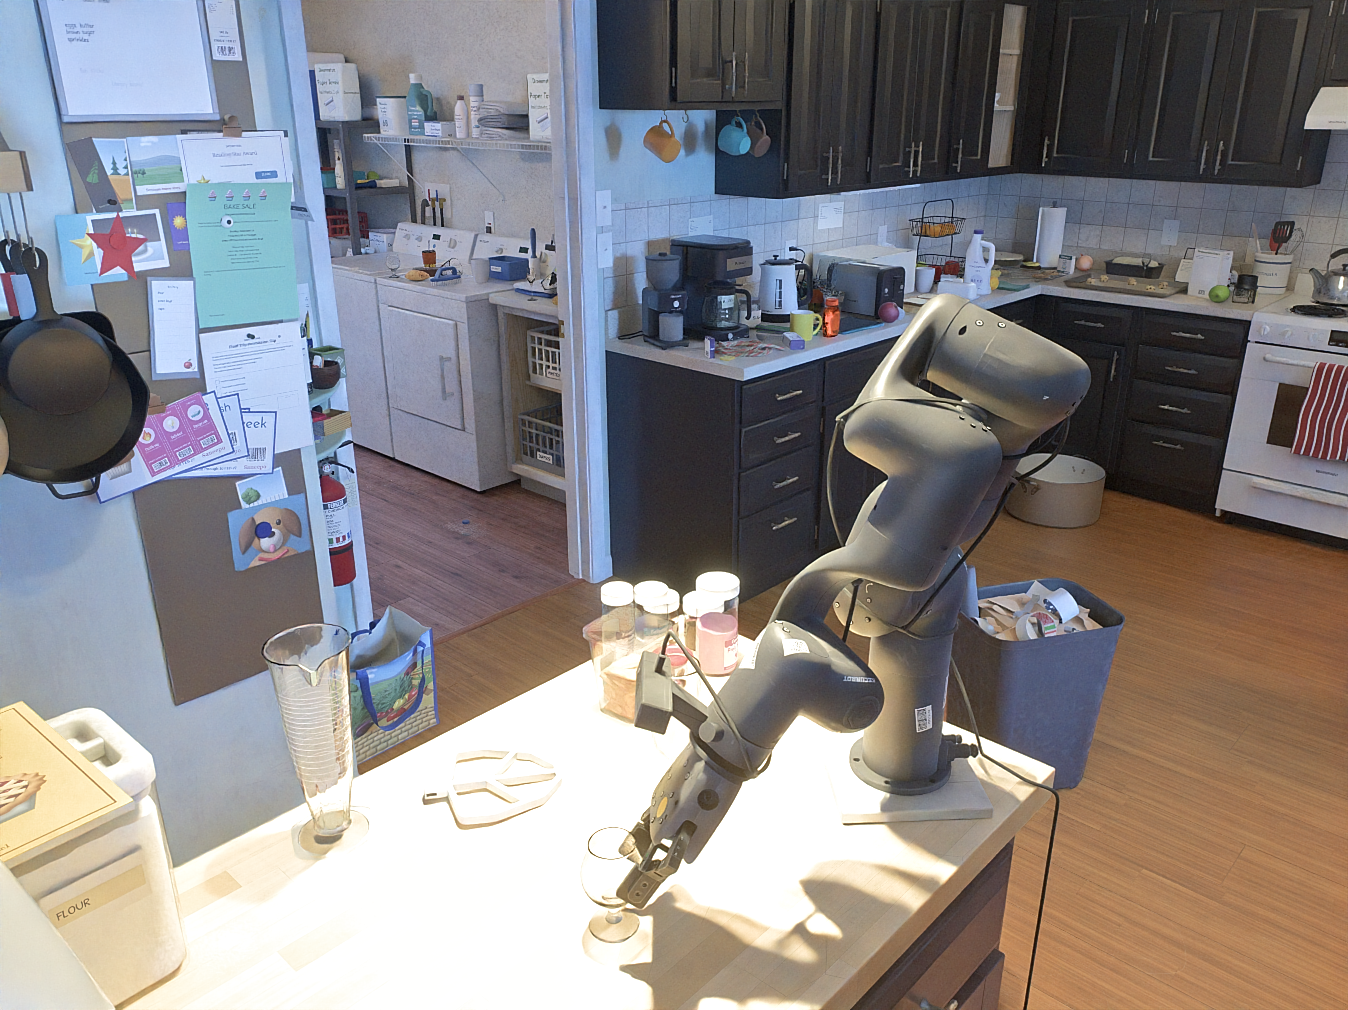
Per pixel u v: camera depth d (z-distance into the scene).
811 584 1.060
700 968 1.032
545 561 4.141
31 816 0.853
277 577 2.377
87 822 0.847
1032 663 2.565
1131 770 2.871
